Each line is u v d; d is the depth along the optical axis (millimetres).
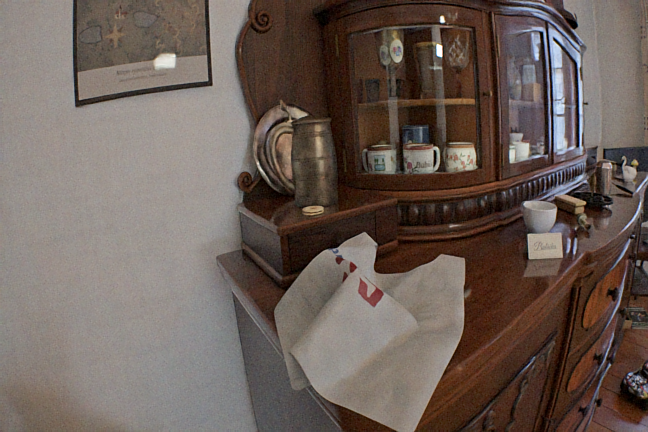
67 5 601
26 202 619
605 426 1187
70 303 700
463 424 485
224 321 925
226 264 801
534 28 893
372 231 755
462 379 403
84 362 728
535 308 498
